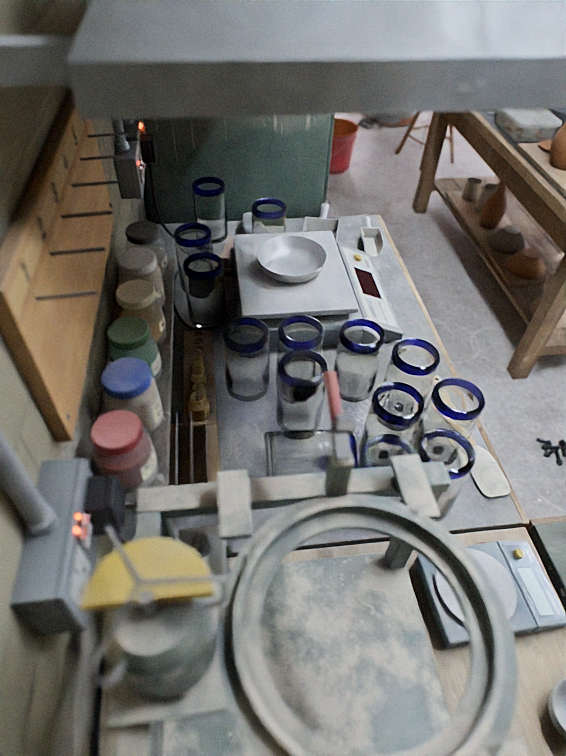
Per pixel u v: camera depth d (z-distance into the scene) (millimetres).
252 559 465
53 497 497
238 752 599
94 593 346
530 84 422
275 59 387
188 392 976
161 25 380
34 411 516
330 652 674
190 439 891
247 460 901
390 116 4098
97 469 687
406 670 661
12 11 534
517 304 2331
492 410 2161
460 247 3002
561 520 837
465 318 2566
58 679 529
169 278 978
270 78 396
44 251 520
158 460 699
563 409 2173
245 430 945
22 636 451
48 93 635
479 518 834
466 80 414
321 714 627
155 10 380
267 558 480
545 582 746
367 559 760
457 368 2326
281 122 1288
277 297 1042
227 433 940
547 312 2002
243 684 406
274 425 954
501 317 2577
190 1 382
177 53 380
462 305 2636
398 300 1215
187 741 605
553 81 422
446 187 3082
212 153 1325
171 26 380
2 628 415
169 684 363
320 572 746
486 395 2218
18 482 413
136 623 354
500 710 401
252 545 488
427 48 398
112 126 1035
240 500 521
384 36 395
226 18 384
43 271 513
